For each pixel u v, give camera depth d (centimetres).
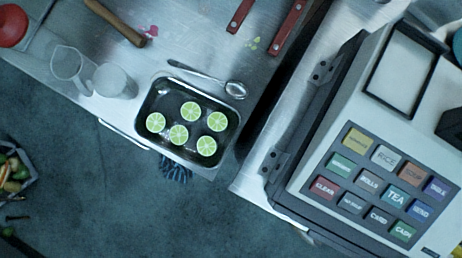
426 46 42.3
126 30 59.5
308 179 46.9
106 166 151.0
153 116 59.1
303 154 51.2
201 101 61.5
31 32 61.4
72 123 151.9
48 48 62.5
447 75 42.8
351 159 45.0
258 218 149.9
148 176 150.8
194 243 149.4
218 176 150.8
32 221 149.7
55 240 149.3
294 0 62.9
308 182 47.0
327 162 45.5
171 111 61.8
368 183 44.7
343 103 44.6
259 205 61.1
